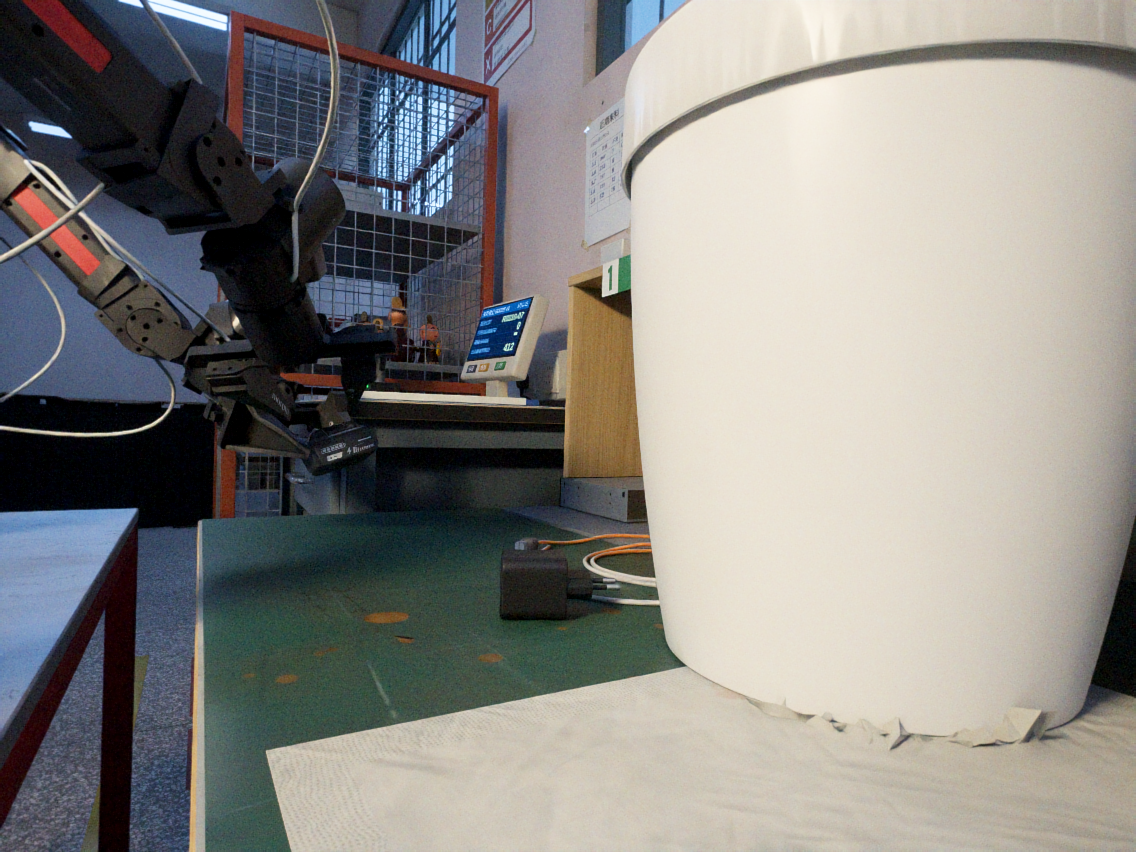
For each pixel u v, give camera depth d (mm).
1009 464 264
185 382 736
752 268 289
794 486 287
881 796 239
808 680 297
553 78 1814
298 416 736
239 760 251
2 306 5820
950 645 276
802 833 215
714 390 308
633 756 261
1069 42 247
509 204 2061
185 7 3403
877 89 261
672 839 210
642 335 362
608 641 398
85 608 506
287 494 1688
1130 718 313
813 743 276
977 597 272
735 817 223
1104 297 262
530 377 1776
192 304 6491
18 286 5867
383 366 1686
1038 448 264
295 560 590
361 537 709
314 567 566
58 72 369
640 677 341
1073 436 266
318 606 452
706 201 306
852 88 265
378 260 2410
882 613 279
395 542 687
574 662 362
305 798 226
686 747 269
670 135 327
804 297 277
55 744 1868
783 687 304
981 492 265
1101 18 246
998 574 270
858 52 258
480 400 1055
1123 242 262
